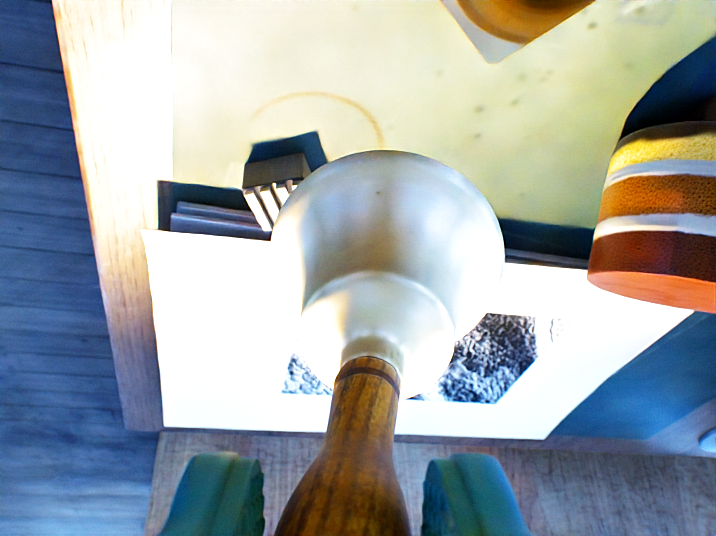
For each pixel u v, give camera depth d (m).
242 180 0.339
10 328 1.827
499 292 0.407
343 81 0.289
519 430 0.602
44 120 1.210
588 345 0.475
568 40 0.275
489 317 0.436
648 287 0.296
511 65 0.285
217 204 0.354
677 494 0.789
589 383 0.531
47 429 2.445
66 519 3.493
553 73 0.289
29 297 1.700
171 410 0.535
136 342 0.478
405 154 0.192
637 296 0.327
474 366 0.496
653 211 0.273
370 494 0.104
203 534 0.074
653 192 0.275
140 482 3.016
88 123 0.304
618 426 0.658
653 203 0.274
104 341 1.909
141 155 0.322
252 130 0.310
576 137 0.322
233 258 0.363
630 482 0.785
